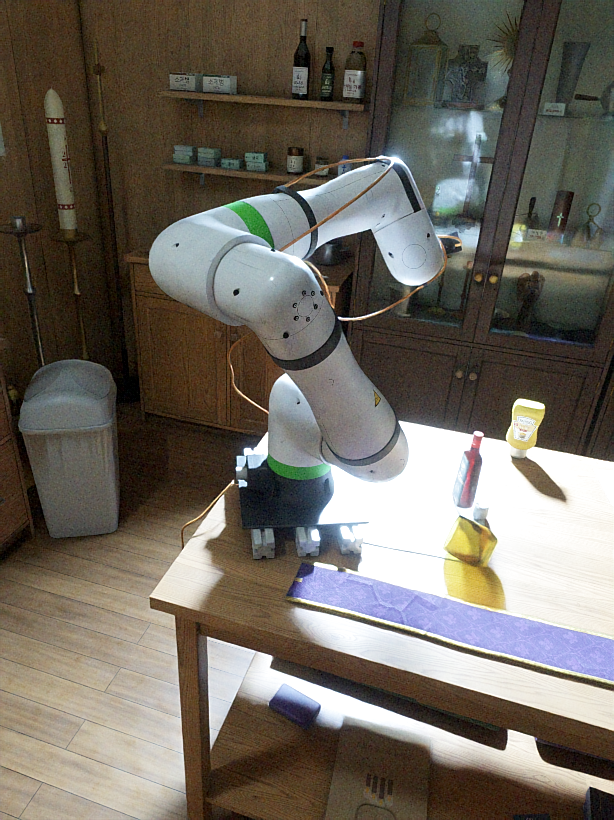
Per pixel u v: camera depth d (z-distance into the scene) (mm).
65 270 3160
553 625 1048
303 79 2623
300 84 2631
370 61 2634
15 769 1634
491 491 1395
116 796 1587
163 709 1810
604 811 1339
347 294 2857
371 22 2568
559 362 2543
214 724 1777
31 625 2053
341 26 2607
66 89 2914
